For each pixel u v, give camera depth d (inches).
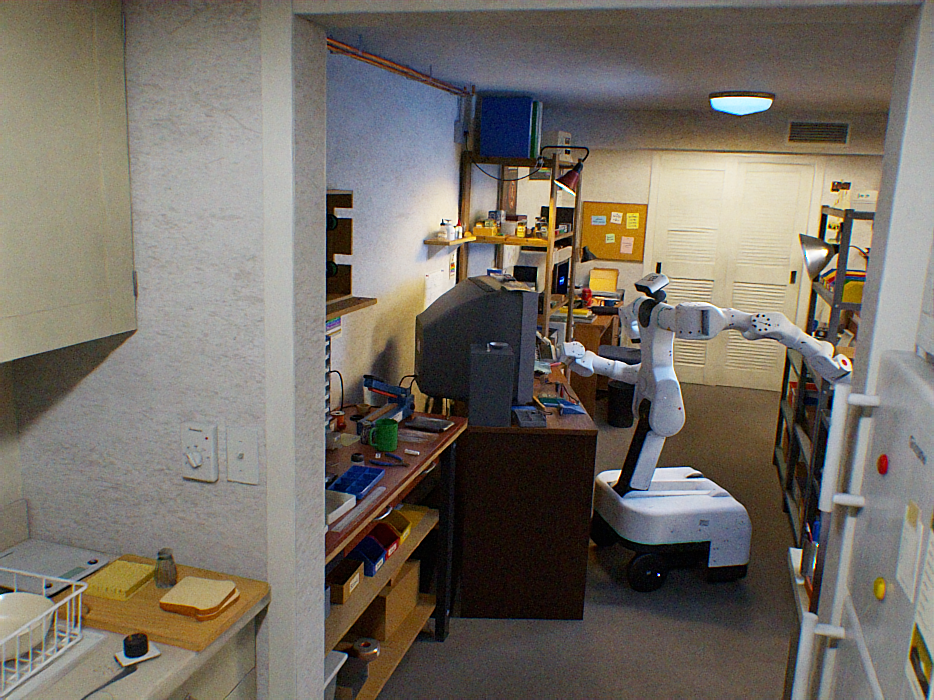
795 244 269.16
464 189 168.12
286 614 64.47
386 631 110.51
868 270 52.16
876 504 45.32
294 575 63.66
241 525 64.49
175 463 65.16
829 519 64.51
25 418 68.68
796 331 128.16
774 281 273.22
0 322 50.82
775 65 114.80
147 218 61.55
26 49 51.05
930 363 46.87
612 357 240.84
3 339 51.17
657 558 137.68
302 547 64.52
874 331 48.51
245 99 57.42
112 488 67.47
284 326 59.59
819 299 267.92
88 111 56.56
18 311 52.47
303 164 58.53
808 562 77.85
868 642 43.93
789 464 175.11
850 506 50.71
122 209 60.33
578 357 145.63
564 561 127.08
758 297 275.77
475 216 182.61
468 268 181.34
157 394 64.38
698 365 284.28
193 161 59.52
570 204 284.98
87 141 56.75
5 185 50.55
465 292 137.23
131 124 60.40
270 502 62.88
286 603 64.27
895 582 39.80
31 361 67.34
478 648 120.47
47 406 67.76
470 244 180.98
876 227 51.04
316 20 57.18
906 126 45.92
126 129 59.90
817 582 66.99
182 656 54.46
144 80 59.40
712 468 201.41
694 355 283.97
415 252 147.40
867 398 47.25
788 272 271.43
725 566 140.49
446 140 157.95
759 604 136.57
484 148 166.57
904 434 40.94
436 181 154.66
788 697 85.43
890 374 45.17
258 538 64.27
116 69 58.32
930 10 44.52
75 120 55.50
